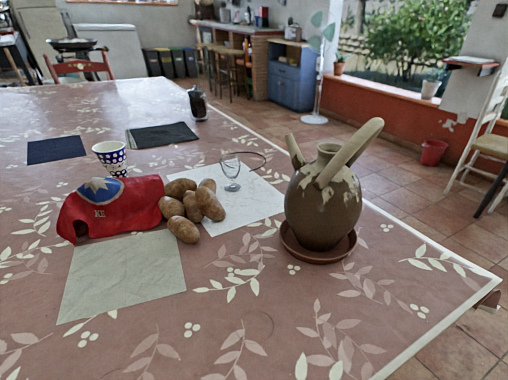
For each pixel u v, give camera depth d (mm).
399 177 2587
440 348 1283
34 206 748
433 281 577
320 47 3225
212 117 1368
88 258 603
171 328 481
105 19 4814
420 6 5012
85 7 4602
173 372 423
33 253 611
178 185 750
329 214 522
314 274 588
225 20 4920
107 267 584
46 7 3961
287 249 621
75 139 1110
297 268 600
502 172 1853
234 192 832
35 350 444
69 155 995
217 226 703
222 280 568
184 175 905
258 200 801
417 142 3013
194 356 444
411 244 665
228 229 695
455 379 1177
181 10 5309
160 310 508
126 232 676
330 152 495
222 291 546
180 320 493
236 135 1190
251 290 550
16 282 548
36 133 1145
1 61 2373
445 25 5106
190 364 434
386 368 430
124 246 636
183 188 755
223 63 5126
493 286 559
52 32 4139
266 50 4097
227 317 501
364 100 3378
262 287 557
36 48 4141
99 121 1283
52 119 1281
